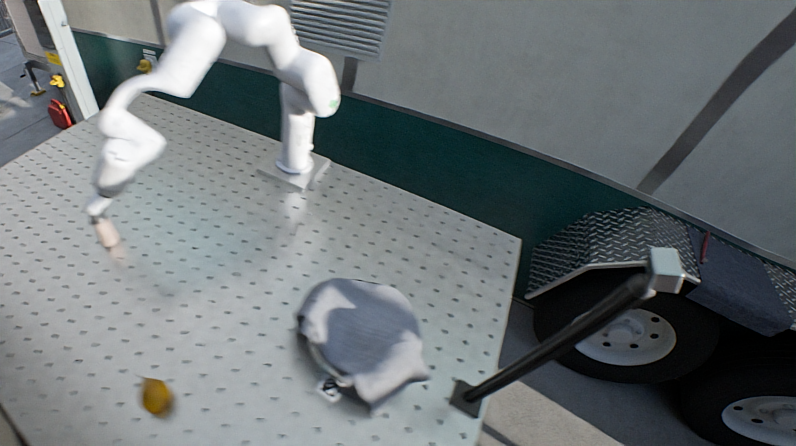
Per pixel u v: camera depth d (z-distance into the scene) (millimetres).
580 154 1052
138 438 616
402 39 1197
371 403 582
